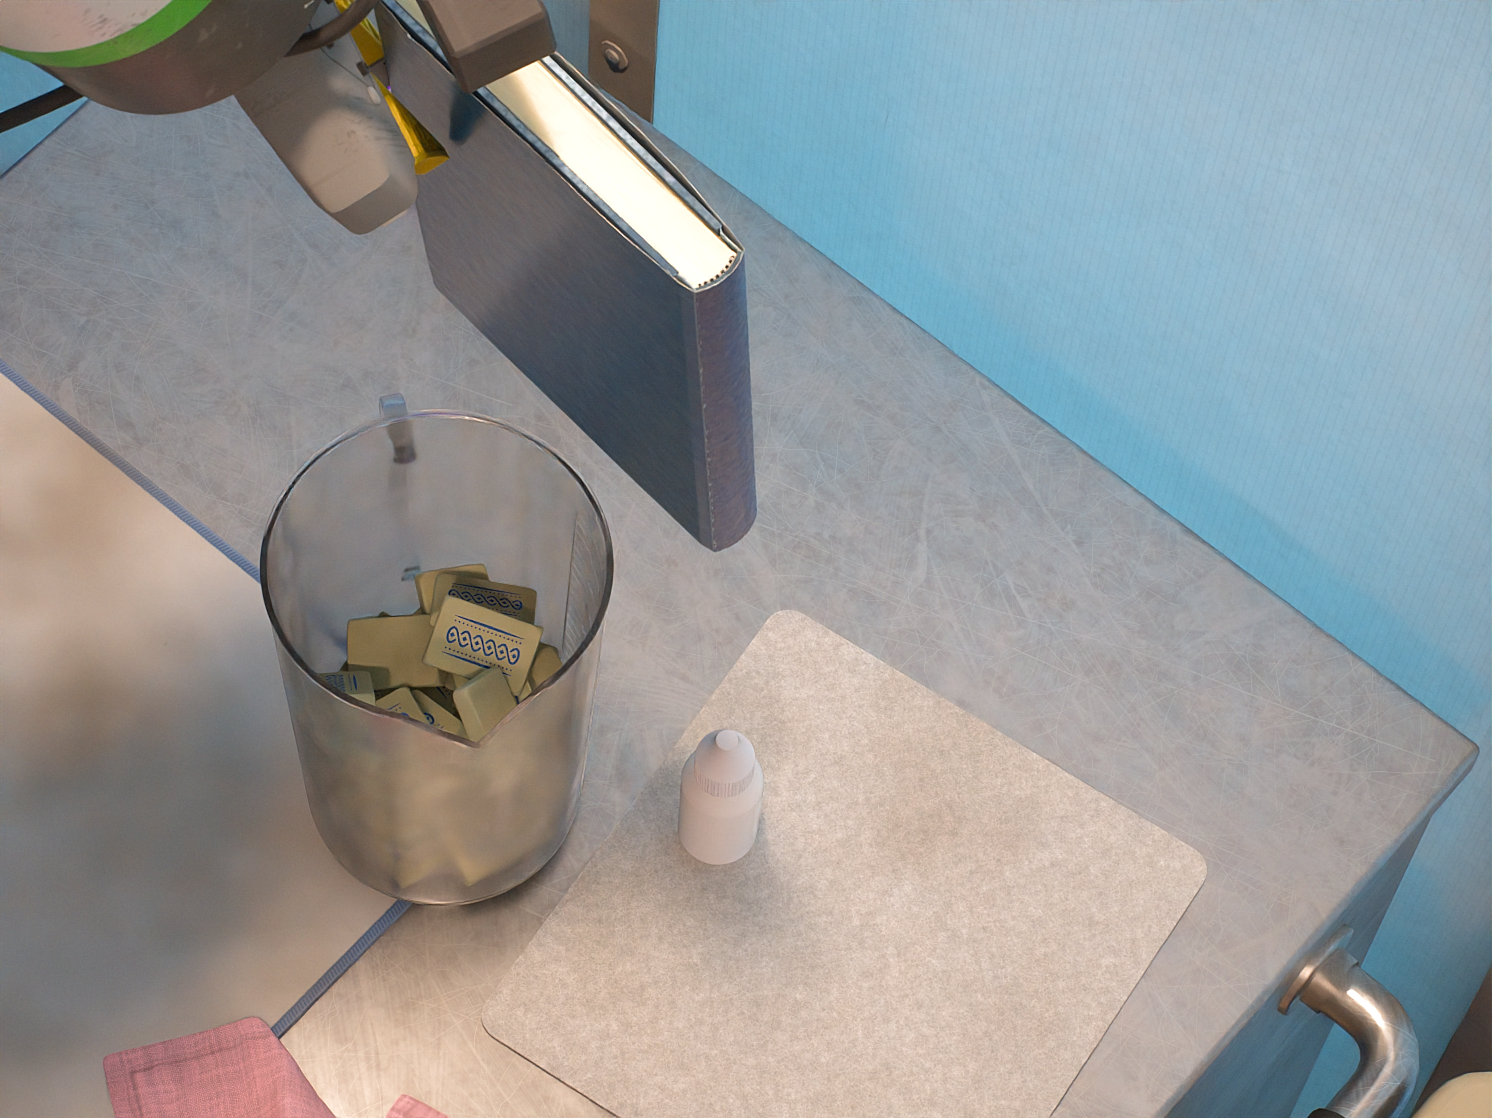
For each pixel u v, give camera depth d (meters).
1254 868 1.744
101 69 1.148
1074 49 1.747
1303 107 1.663
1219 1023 1.712
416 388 1.828
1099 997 1.712
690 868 1.729
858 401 1.836
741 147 2.006
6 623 1.762
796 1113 1.683
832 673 1.773
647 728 1.760
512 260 1.390
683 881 1.726
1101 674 1.782
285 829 1.726
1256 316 1.796
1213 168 1.738
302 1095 1.661
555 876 1.727
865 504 1.813
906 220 1.947
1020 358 1.965
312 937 1.705
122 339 1.832
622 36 2.005
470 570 1.670
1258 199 1.731
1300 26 1.626
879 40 1.849
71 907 1.706
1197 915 1.733
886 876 1.732
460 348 1.838
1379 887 1.846
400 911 1.712
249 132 1.884
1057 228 1.858
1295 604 1.949
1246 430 1.869
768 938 1.717
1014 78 1.795
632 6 1.977
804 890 1.727
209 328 1.837
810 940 1.717
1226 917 1.734
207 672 1.757
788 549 1.801
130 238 1.856
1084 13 1.723
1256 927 1.732
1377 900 1.872
